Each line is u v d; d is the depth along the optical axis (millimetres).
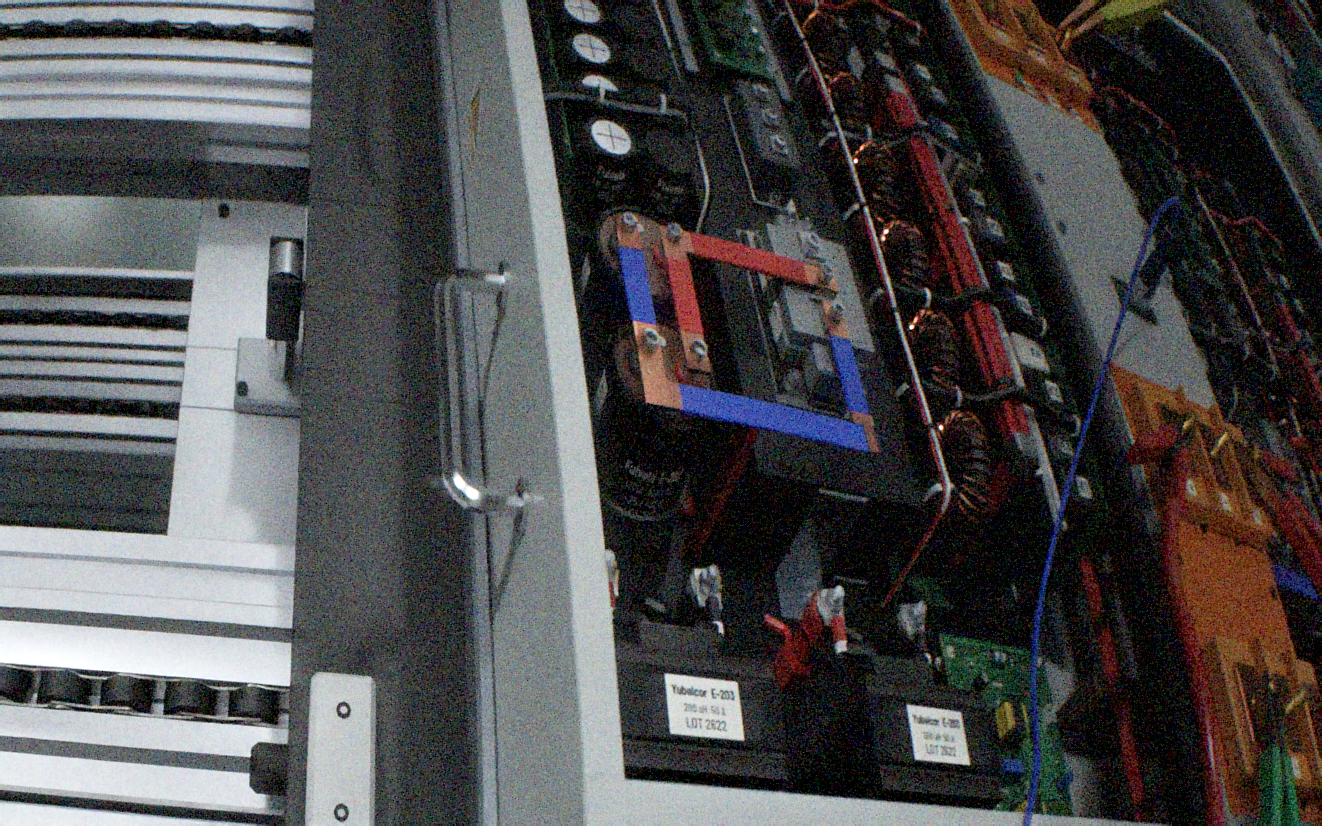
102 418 1218
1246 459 444
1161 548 398
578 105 597
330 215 704
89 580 655
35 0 862
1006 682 560
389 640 588
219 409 792
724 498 554
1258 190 682
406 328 668
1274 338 613
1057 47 604
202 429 784
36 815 593
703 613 519
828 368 536
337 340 663
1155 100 784
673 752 443
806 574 590
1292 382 592
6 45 838
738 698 450
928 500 563
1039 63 594
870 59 652
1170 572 386
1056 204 548
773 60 668
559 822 391
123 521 1296
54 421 1214
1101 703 526
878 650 544
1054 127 587
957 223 574
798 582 591
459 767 563
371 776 537
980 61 603
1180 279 606
